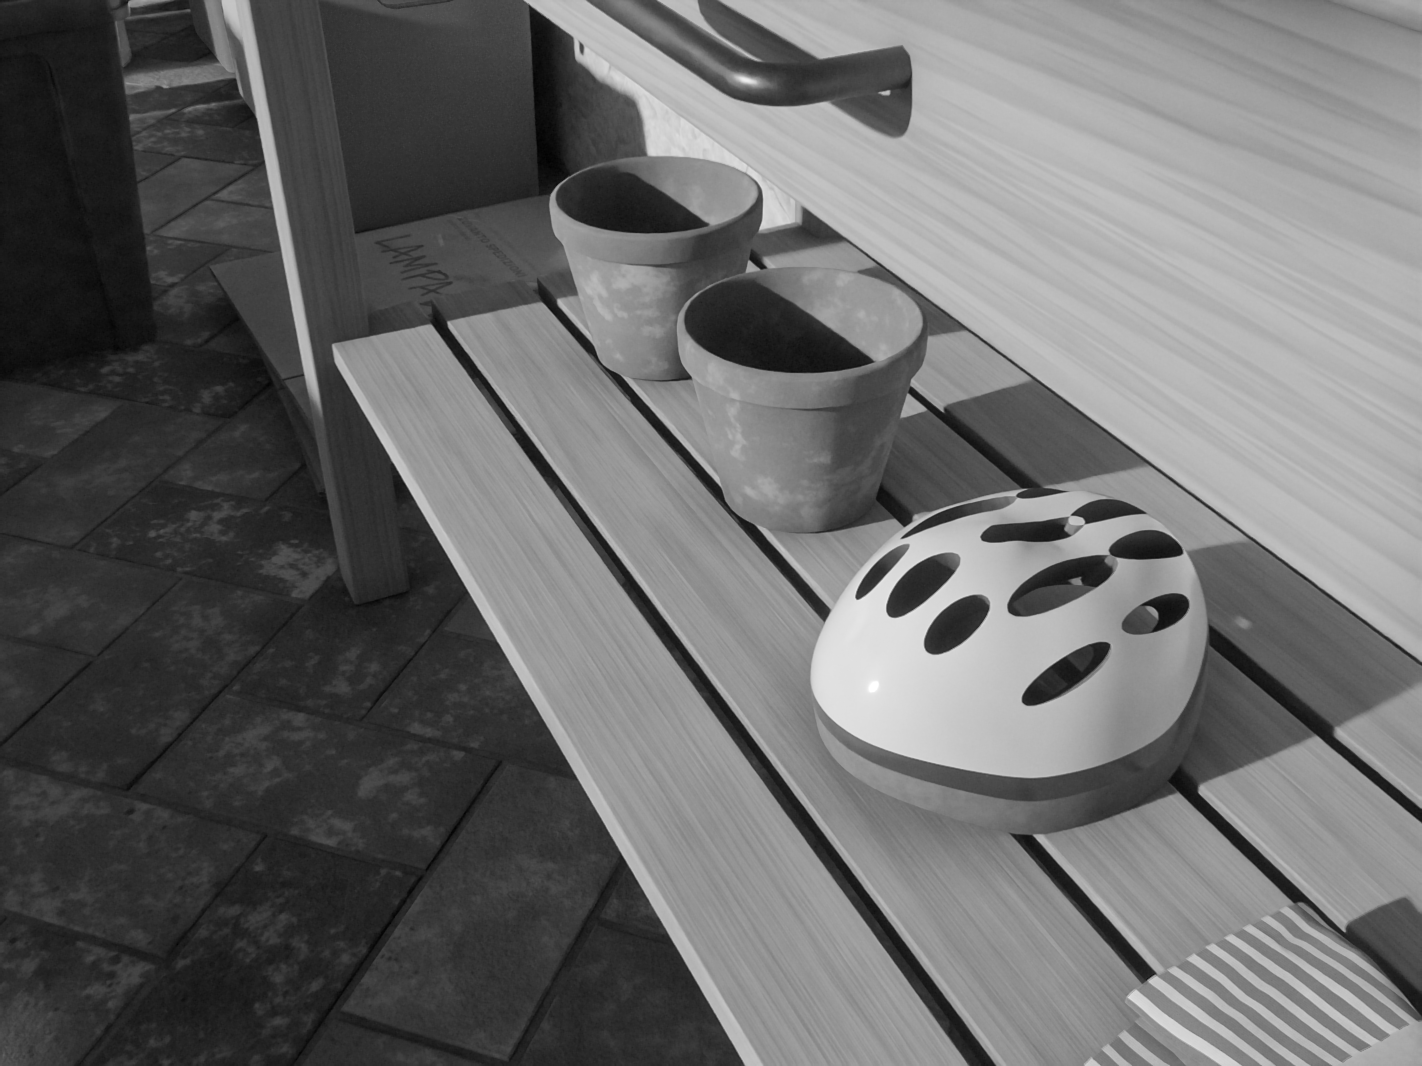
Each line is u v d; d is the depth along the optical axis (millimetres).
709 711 961
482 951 1169
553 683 986
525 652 1013
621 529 1128
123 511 1678
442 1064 1086
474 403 1284
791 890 840
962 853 859
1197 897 830
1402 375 251
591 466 1199
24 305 1909
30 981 1155
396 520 1496
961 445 1214
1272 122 263
